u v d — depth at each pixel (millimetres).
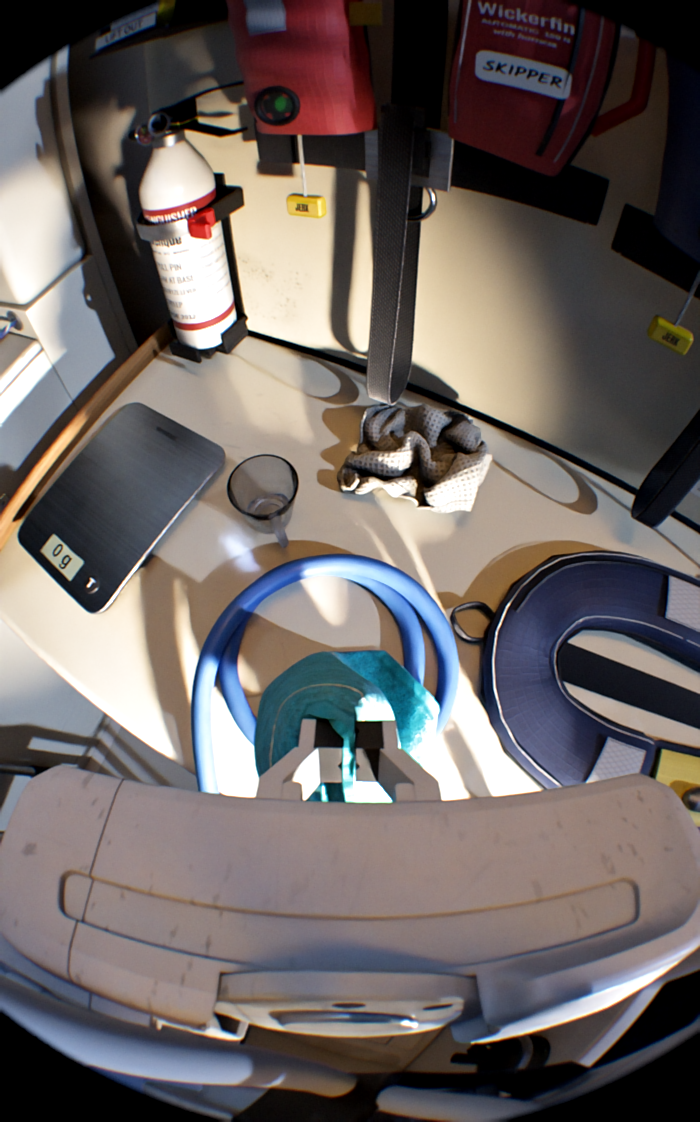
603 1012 399
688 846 84
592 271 318
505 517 480
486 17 102
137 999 51
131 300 744
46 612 414
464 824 109
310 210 311
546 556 463
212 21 155
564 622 406
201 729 357
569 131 168
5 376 488
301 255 443
